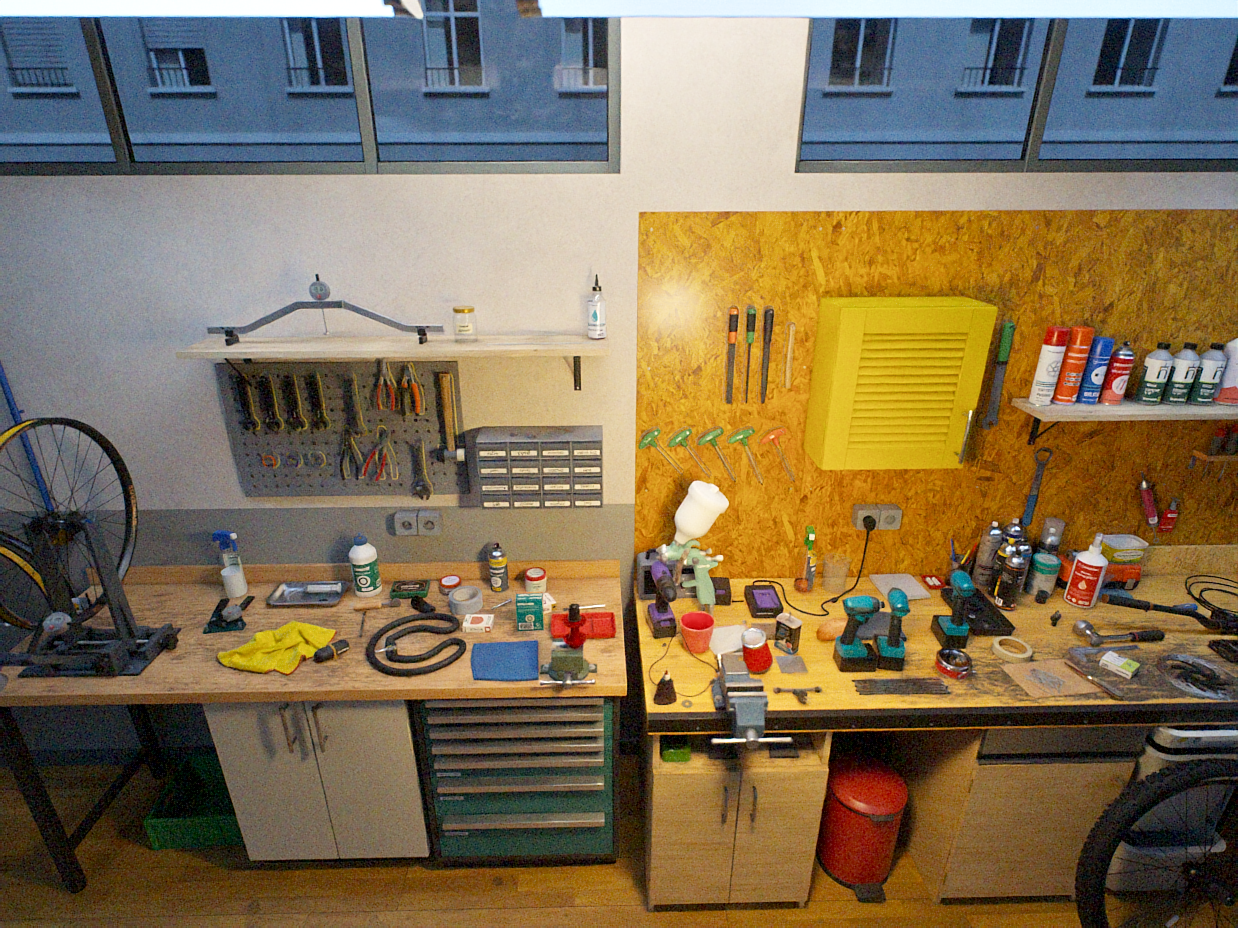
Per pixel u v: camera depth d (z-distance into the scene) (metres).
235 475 2.317
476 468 2.326
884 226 2.042
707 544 2.461
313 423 2.233
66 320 2.101
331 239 2.025
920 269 2.094
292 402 2.183
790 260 2.075
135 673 1.995
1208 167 2.074
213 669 2.025
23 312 2.089
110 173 2.014
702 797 2.003
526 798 2.201
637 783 2.707
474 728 2.057
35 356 2.143
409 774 2.149
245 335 2.131
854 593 2.427
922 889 2.296
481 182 1.972
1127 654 2.108
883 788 2.204
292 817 2.212
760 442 2.291
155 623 2.239
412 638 2.161
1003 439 2.324
